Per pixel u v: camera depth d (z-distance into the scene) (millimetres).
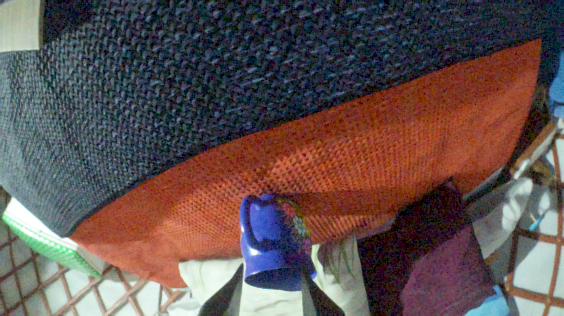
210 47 152
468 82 214
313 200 329
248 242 198
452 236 320
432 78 208
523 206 354
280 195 298
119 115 174
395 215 424
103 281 1115
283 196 297
